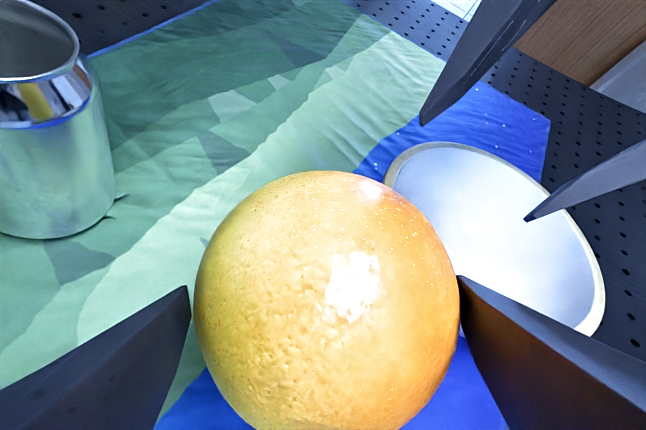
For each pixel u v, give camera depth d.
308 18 0.474
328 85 0.409
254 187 0.301
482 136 0.440
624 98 1.445
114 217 0.247
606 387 0.061
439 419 0.242
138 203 0.263
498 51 0.122
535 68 0.586
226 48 0.391
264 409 0.084
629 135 0.541
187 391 0.209
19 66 0.208
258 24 0.433
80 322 0.213
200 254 0.255
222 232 0.100
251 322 0.082
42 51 0.202
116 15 0.369
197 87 0.346
